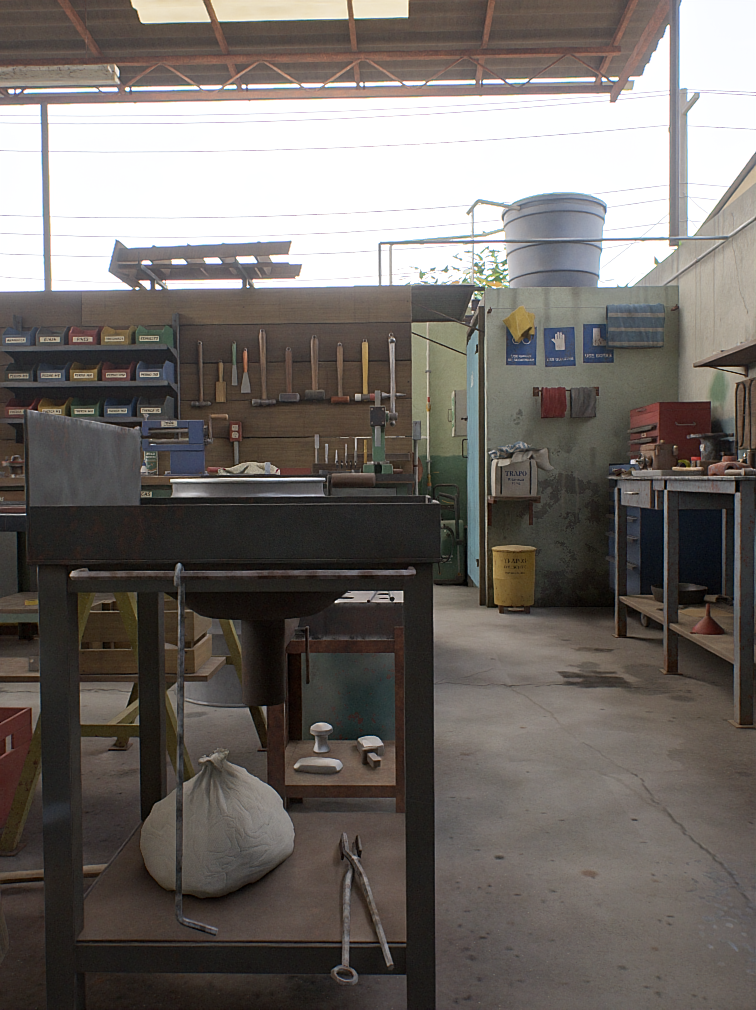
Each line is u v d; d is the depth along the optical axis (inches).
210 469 165.11
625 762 98.28
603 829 79.69
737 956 58.51
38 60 269.82
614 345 207.67
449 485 269.64
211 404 176.15
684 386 207.85
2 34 261.64
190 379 176.11
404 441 175.32
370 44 267.69
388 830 59.13
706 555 181.62
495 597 207.47
